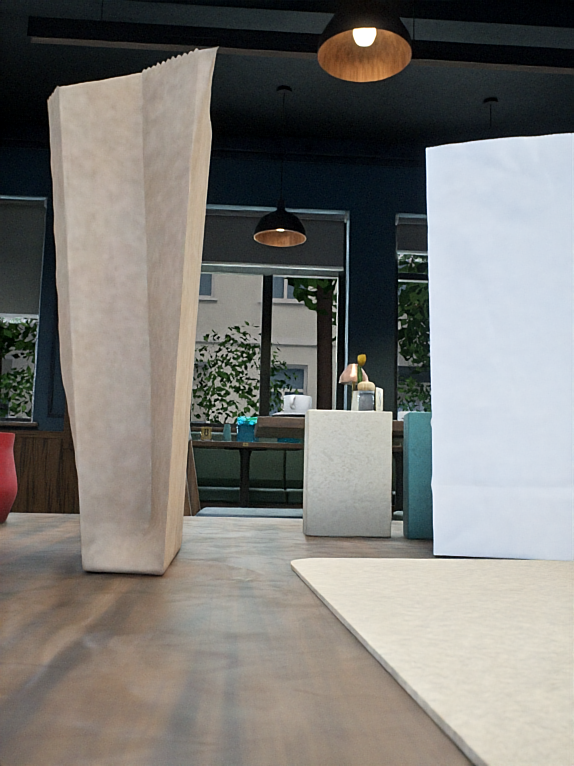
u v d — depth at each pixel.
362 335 5.327
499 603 0.296
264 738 0.149
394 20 2.449
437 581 0.350
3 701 0.168
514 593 0.321
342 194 5.445
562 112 4.980
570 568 0.411
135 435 0.390
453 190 0.491
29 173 5.315
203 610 0.279
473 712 0.161
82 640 0.227
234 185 5.401
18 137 5.305
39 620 0.254
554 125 5.168
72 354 0.375
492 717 0.158
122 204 0.397
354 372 2.545
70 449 5.097
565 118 5.063
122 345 0.389
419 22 3.762
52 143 0.402
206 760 0.137
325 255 5.456
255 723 0.157
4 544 0.481
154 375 0.392
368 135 5.395
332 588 0.322
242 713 0.164
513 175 0.480
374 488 0.599
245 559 0.434
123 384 0.388
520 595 0.316
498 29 3.805
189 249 0.387
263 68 4.524
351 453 0.602
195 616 0.267
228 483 4.996
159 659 0.207
